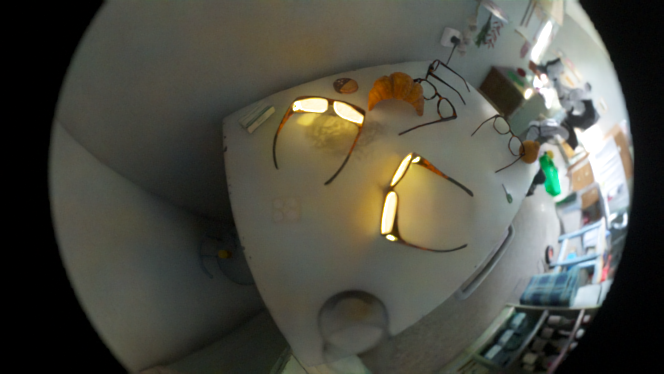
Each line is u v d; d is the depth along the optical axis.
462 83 0.425
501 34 0.467
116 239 0.141
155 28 0.090
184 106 0.286
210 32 0.191
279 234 0.227
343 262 0.212
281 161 0.281
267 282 0.194
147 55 0.119
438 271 0.199
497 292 0.727
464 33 0.390
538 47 0.794
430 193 0.256
